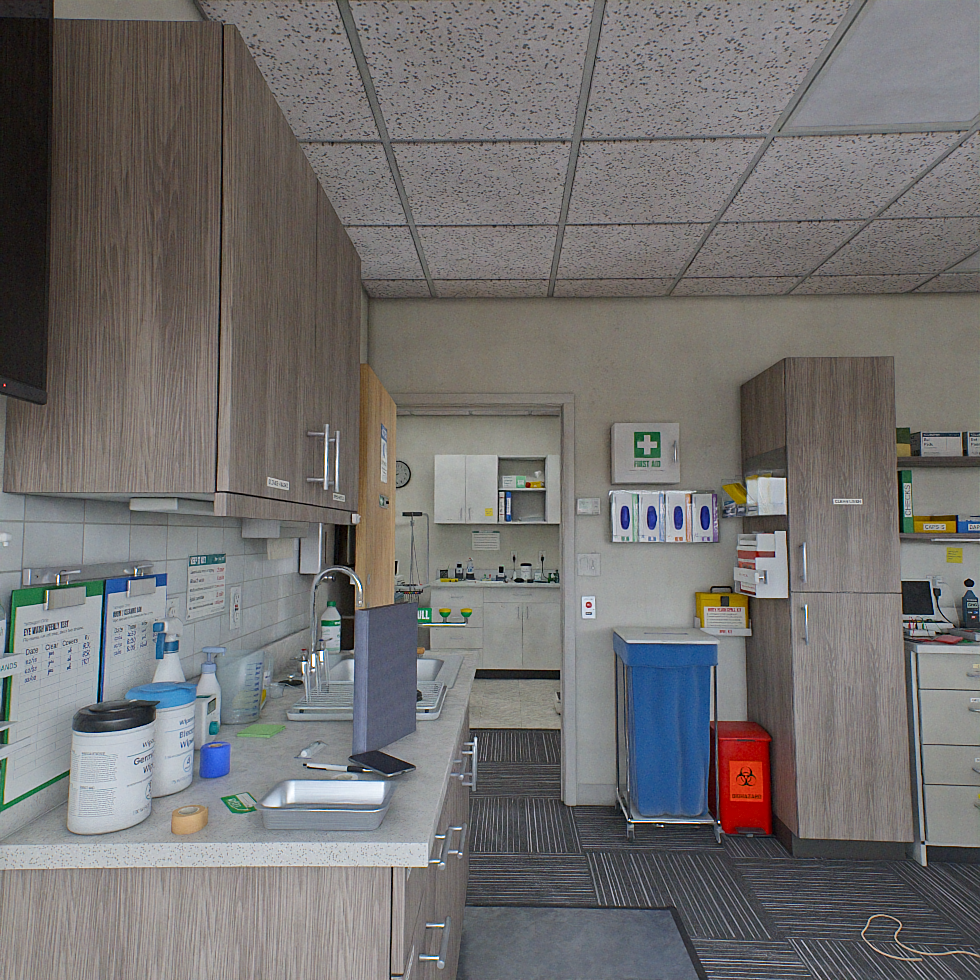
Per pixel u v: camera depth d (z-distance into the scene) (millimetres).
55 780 1173
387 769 1288
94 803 1068
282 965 1029
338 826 1069
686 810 3217
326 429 1487
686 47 1870
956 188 2634
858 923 2572
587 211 2781
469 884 2805
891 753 3025
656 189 2609
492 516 7030
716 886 2809
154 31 1118
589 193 2637
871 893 2785
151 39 1117
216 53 1114
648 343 3761
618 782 3545
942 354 3725
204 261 1094
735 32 1819
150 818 1126
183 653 1660
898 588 3066
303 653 2200
